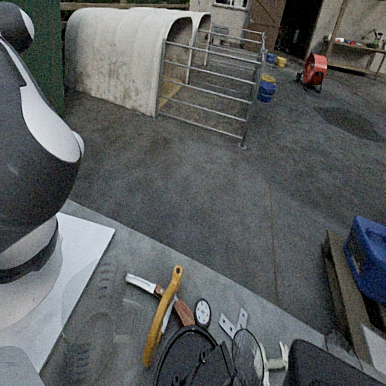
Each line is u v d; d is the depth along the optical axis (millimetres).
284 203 1782
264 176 2023
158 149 2148
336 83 5255
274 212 1690
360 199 1967
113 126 2381
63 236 677
